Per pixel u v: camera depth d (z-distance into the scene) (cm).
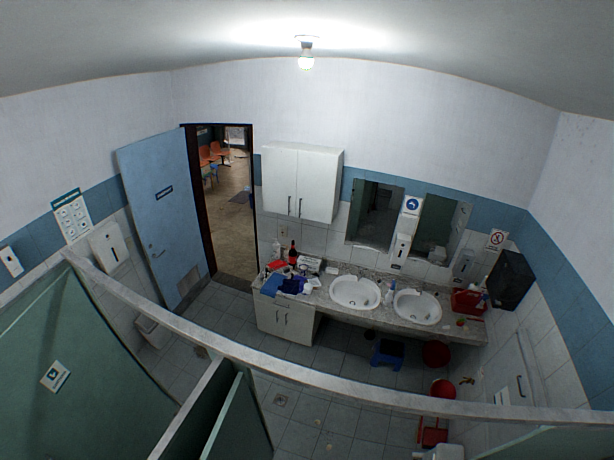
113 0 28.4
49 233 127.5
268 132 202.0
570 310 86.1
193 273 297.2
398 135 168.1
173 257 255.2
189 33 68.7
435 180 174.4
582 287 81.0
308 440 174.0
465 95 134.2
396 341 241.7
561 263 102.7
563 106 88.5
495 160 147.3
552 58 36.7
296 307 223.7
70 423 70.8
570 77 42.7
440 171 169.4
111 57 77.9
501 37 38.9
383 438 172.2
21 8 18.3
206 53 122.6
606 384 49.7
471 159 155.1
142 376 134.3
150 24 49.2
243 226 463.0
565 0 15.7
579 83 43.4
